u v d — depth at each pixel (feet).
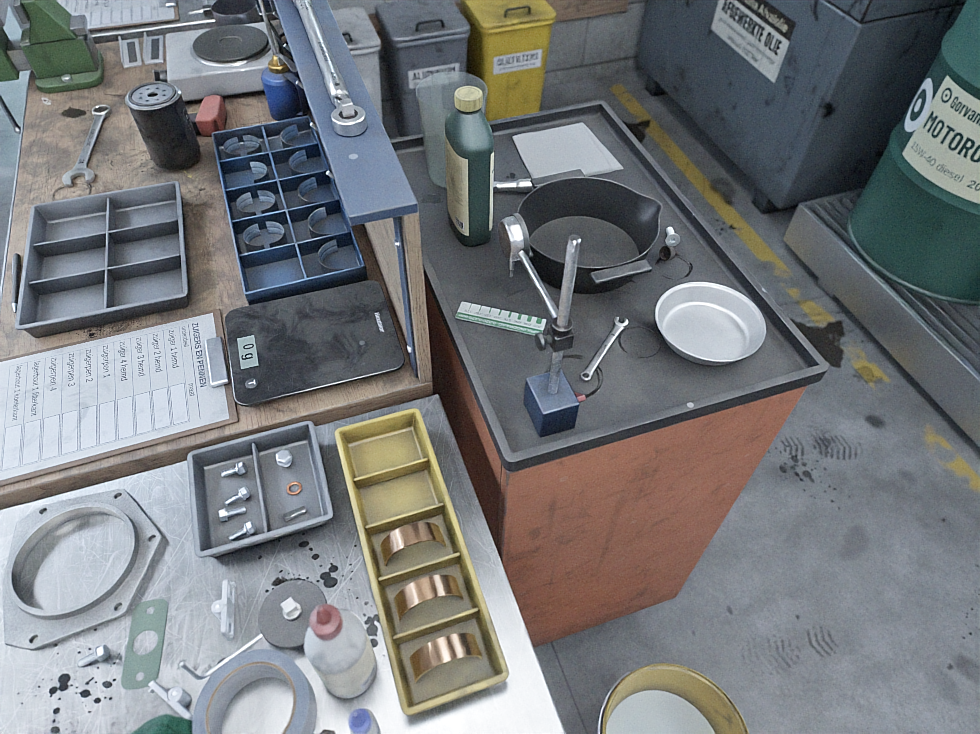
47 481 2.870
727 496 3.830
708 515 3.967
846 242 7.427
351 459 2.919
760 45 7.822
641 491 3.378
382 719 2.304
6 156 9.327
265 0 5.585
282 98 4.437
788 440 6.507
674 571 4.595
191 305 3.509
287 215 3.801
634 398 2.991
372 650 2.303
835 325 7.434
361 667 2.182
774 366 3.106
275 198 3.911
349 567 2.634
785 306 7.615
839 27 6.744
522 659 2.424
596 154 4.111
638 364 3.112
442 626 2.452
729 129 8.705
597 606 4.628
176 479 2.874
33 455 2.931
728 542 5.856
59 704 2.335
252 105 4.700
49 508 2.762
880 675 5.197
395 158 2.565
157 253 3.740
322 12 3.309
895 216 6.660
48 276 3.623
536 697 2.347
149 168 4.241
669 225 3.726
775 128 7.917
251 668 2.289
